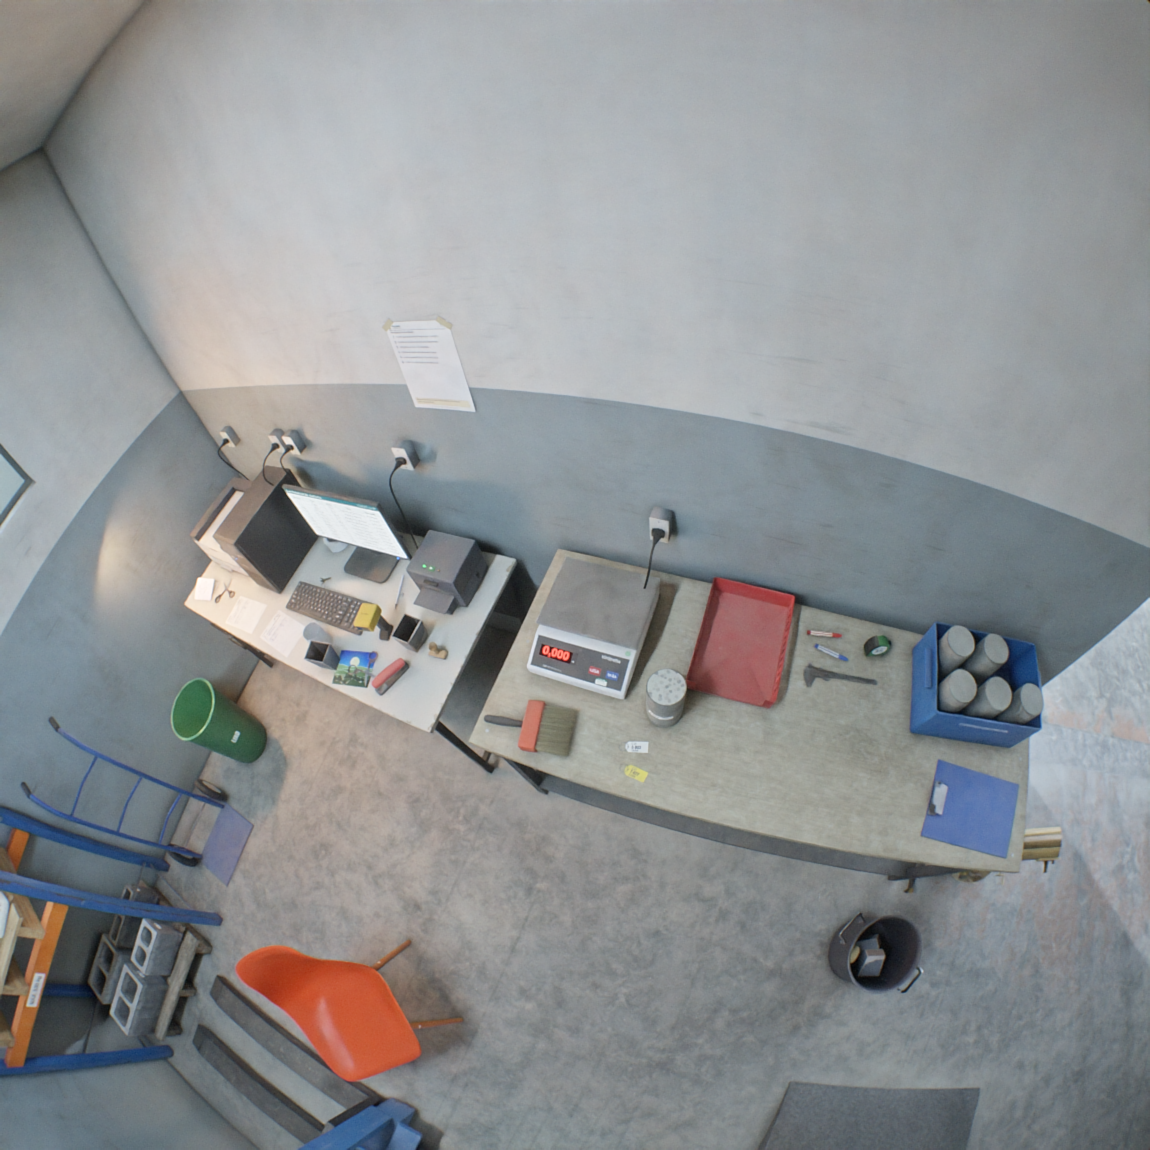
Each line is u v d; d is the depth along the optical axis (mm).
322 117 686
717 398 1048
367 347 1277
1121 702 1656
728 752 1269
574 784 1947
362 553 2012
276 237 1001
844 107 452
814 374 895
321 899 1893
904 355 762
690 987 1533
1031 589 1021
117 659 1759
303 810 2163
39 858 1230
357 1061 1125
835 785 1158
